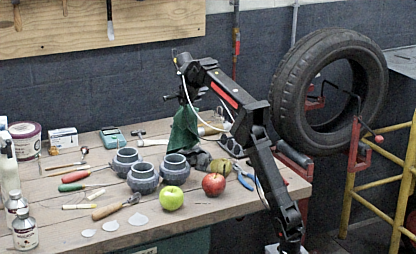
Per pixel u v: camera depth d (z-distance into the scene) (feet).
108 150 7.168
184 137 6.630
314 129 8.439
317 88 9.270
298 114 7.606
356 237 10.534
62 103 7.388
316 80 9.199
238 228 9.629
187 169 6.367
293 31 8.543
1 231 5.573
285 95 7.476
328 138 8.097
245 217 9.608
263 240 10.009
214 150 7.224
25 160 6.805
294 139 7.776
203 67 5.614
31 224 5.241
